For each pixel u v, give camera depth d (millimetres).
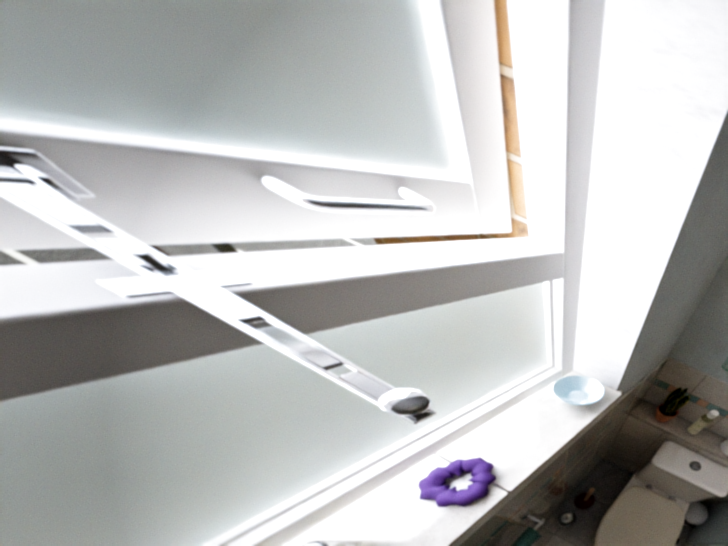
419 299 228
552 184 274
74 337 118
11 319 106
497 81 232
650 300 382
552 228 314
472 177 271
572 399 544
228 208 174
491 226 324
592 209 315
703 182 263
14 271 119
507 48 236
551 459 496
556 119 230
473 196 284
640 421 1162
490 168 277
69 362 121
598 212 315
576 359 579
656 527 1156
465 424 412
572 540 1383
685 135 233
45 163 126
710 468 1111
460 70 210
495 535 567
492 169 279
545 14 186
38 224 135
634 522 1145
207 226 173
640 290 375
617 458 1672
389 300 210
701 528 1508
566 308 421
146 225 157
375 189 222
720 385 935
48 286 118
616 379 576
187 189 159
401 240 772
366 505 328
